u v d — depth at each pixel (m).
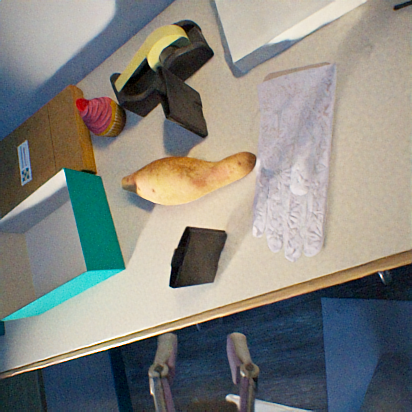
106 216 0.563
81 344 0.583
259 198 0.435
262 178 0.435
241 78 0.469
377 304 1.152
